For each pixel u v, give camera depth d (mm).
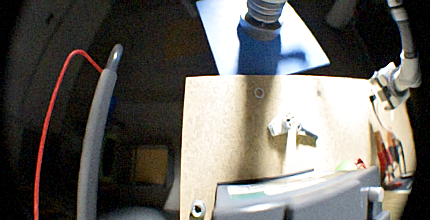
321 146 280
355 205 83
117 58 210
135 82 1389
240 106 329
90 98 1373
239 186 230
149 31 1666
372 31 1030
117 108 1296
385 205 162
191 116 328
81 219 112
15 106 603
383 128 268
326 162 266
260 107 325
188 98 345
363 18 1128
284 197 125
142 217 727
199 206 241
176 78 1366
